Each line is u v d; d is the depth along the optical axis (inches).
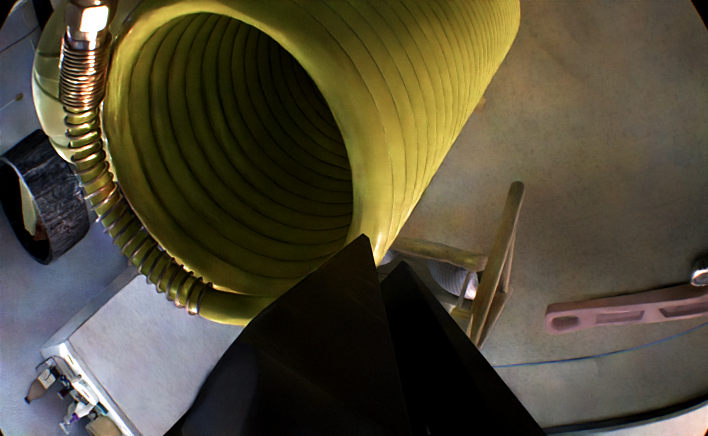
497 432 2.40
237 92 8.23
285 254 7.01
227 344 75.98
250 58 8.27
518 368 19.40
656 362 16.10
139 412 62.71
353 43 4.55
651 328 15.58
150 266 6.24
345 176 8.81
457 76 6.67
